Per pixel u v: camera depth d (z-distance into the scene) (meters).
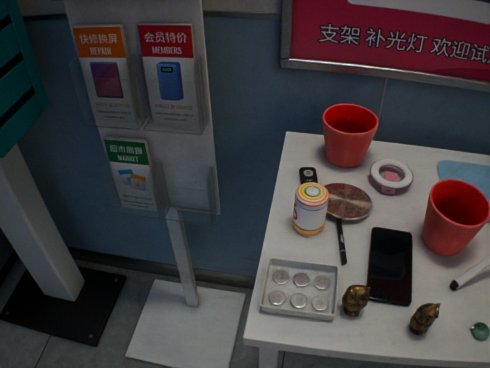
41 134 1.146
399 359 0.539
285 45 0.811
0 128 0.802
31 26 0.898
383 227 0.707
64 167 1.226
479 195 0.629
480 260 0.642
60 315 1.394
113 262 1.547
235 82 0.914
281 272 0.642
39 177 1.286
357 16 0.748
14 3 0.769
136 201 1.029
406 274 0.623
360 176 0.804
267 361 0.661
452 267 0.637
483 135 0.867
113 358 1.294
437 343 0.543
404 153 0.853
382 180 0.759
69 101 1.041
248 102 0.944
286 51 0.820
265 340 0.565
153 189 0.989
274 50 0.841
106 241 1.459
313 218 0.668
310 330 0.573
